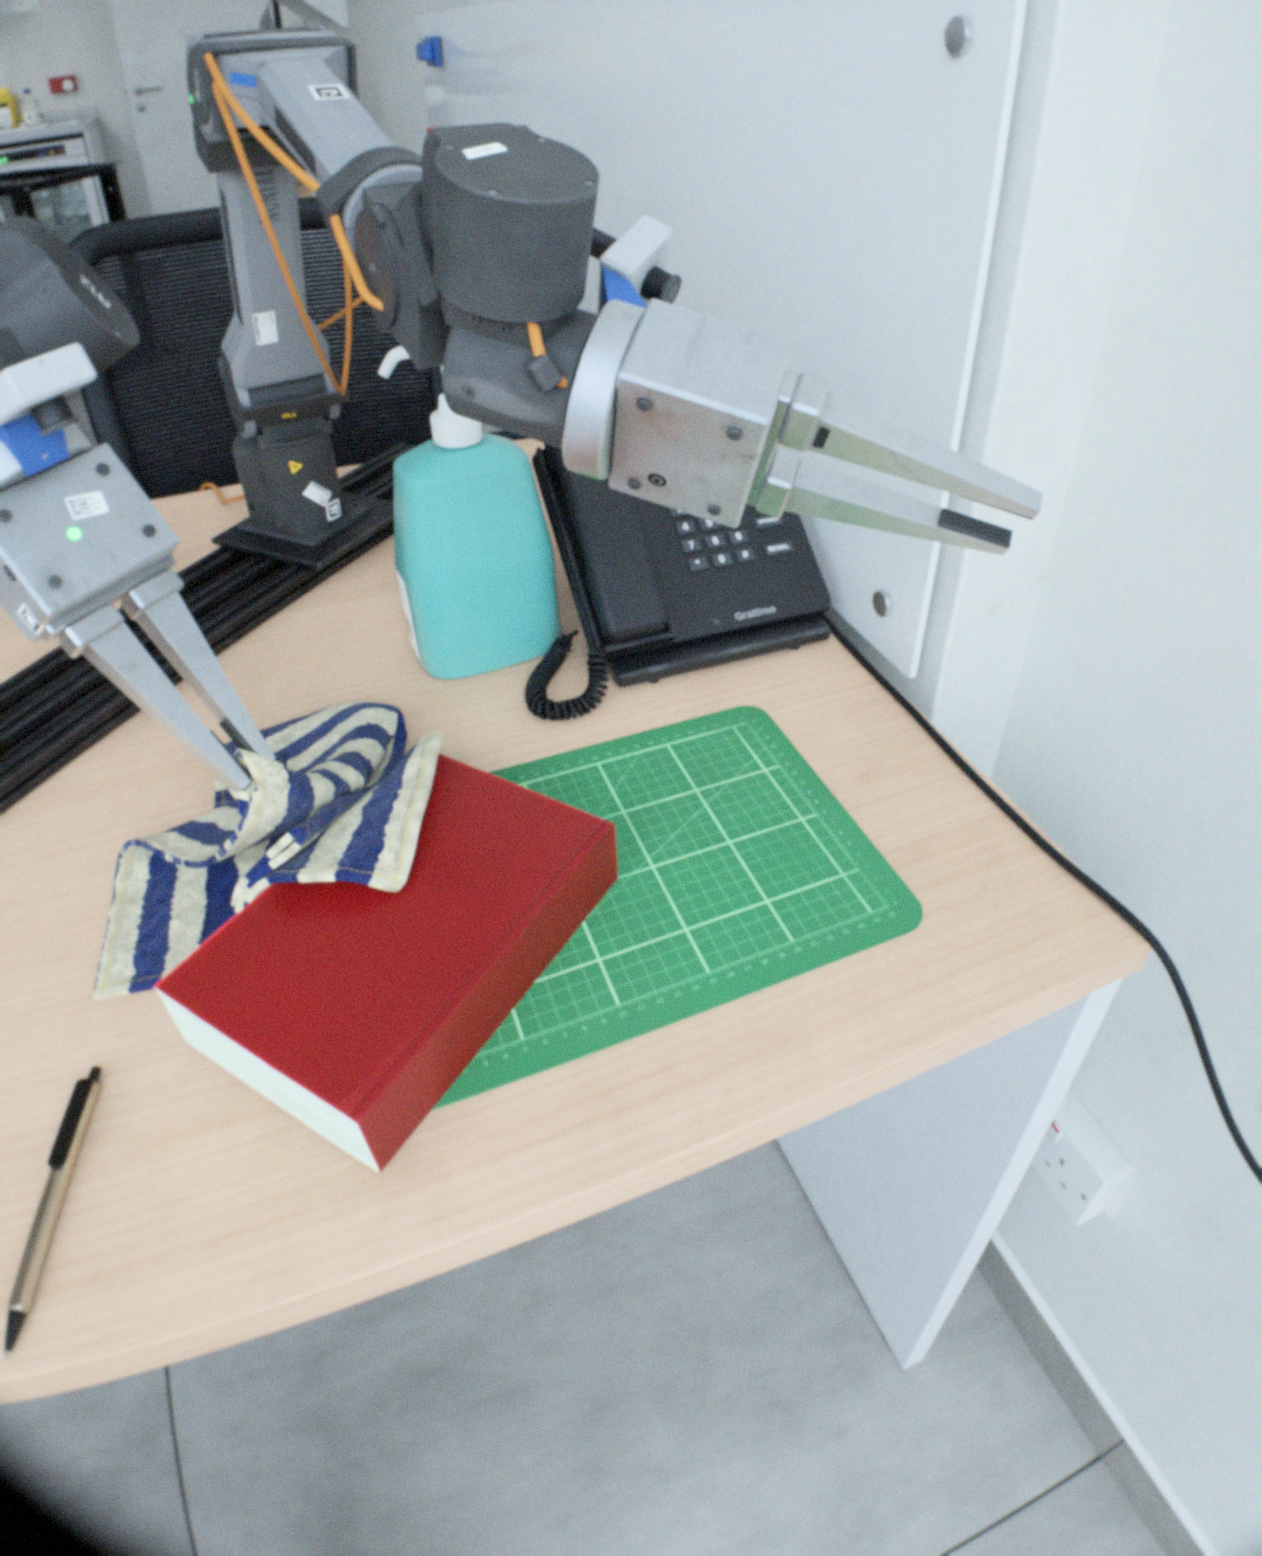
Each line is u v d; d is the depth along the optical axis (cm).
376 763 56.6
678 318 35.4
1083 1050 57.1
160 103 465.2
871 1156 87.7
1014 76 47.6
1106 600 64.3
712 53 75.8
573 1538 80.2
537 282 32.7
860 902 52.4
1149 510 59.0
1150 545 59.6
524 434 37.9
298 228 65.9
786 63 66.2
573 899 48.9
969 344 56.3
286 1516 79.5
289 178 62.3
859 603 75.4
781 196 71.7
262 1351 92.7
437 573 63.9
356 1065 38.7
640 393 34.5
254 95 48.7
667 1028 45.9
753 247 77.7
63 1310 33.3
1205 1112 65.5
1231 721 56.7
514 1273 101.6
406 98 226.1
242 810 45.8
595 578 66.7
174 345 121.8
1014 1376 92.9
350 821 49.1
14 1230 35.7
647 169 94.0
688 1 77.2
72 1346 32.2
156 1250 35.8
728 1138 41.6
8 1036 43.5
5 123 416.5
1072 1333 88.0
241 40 48.1
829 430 35.6
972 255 53.9
